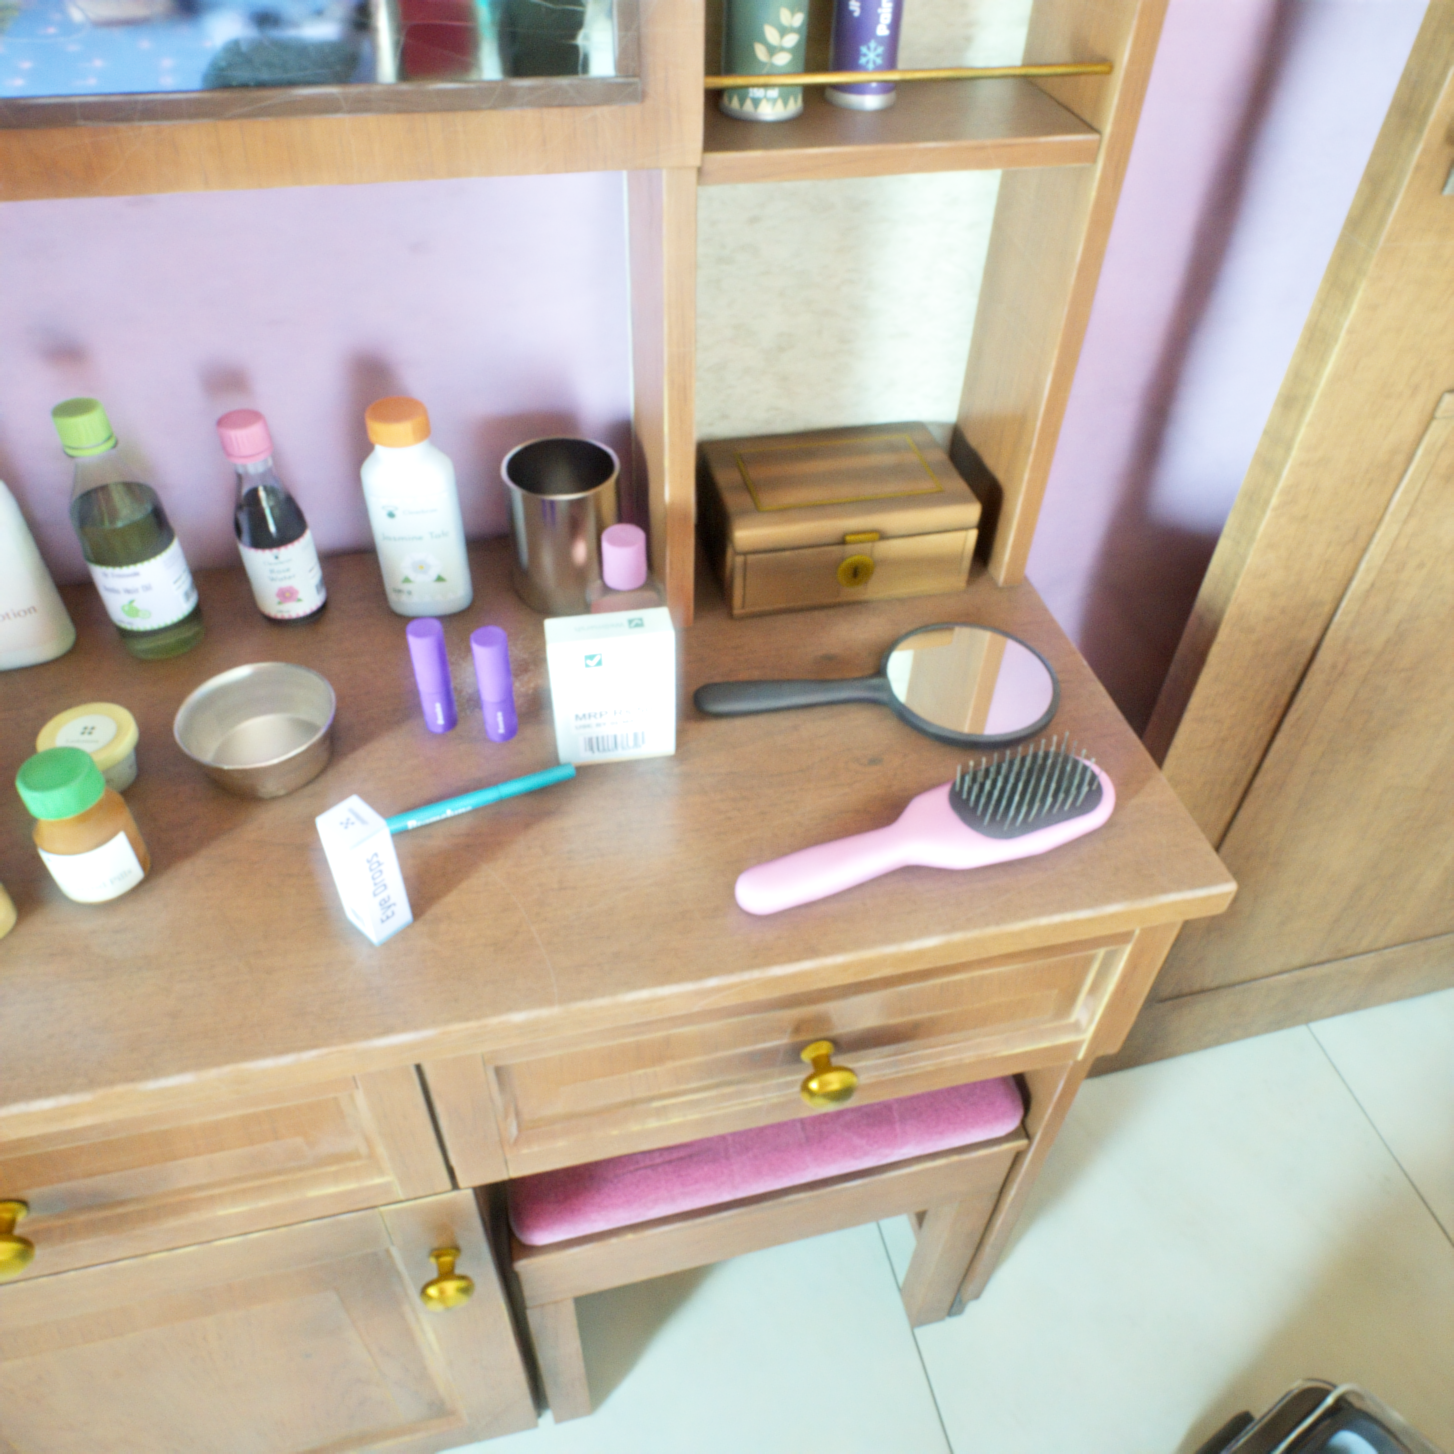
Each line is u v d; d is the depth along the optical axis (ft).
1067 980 2.315
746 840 2.159
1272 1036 4.724
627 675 2.143
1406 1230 4.174
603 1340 3.830
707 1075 2.233
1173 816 2.235
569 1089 2.151
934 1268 3.519
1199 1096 4.524
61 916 1.991
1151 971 2.349
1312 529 2.716
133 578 2.303
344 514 2.725
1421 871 4.068
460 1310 2.714
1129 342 2.897
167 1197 2.124
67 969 1.917
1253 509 2.685
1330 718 3.270
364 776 2.244
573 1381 3.411
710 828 2.177
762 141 1.974
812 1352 3.824
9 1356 2.373
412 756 2.286
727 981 1.948
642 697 2.189
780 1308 3.919
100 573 2.296
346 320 2.419
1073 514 3.243
